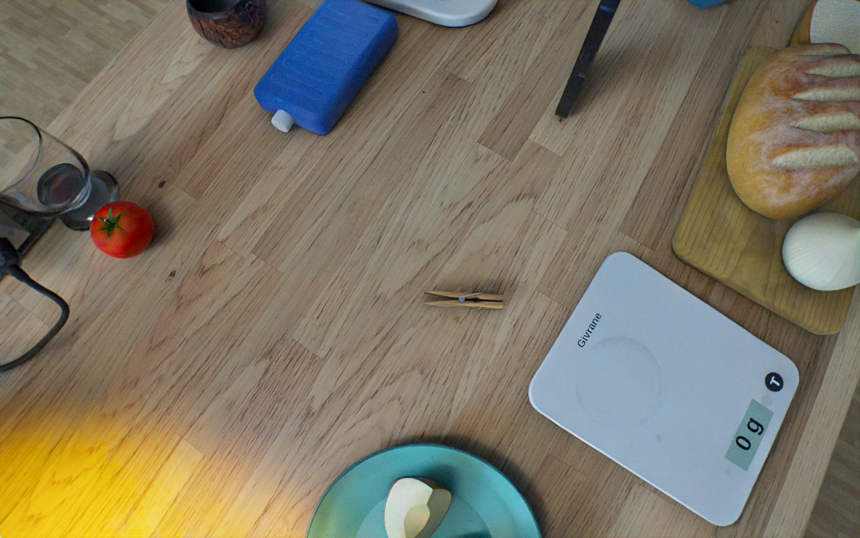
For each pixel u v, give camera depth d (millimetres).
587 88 471
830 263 347
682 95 470
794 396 385
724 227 410
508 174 443
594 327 386
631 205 435
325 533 346
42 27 1621
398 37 489
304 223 430
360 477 358
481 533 352
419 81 472
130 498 363
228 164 448
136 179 444
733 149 403
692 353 379
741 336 383
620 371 376
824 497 1173
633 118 461
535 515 362
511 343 400
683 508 361
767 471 368
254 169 446
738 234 408
